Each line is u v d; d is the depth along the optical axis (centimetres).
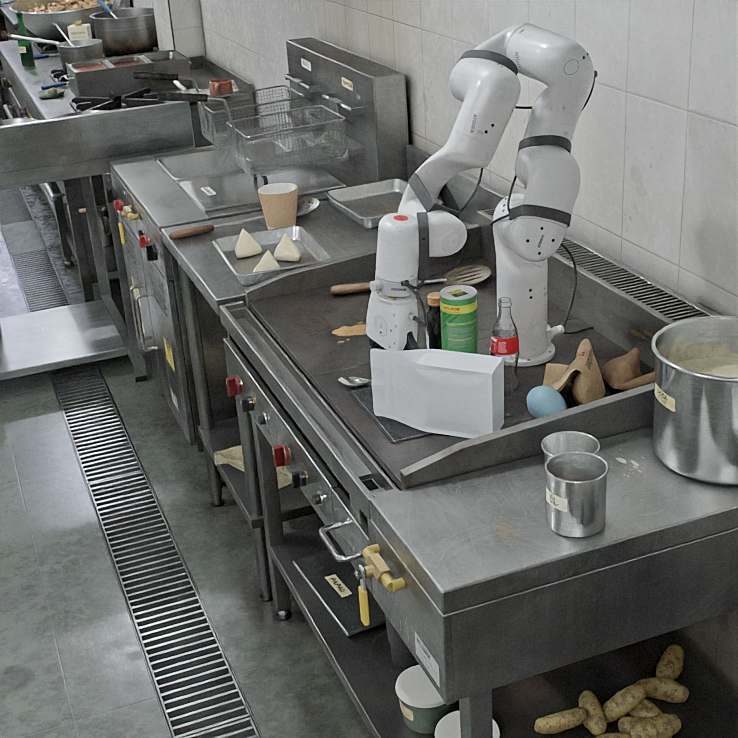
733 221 203.1
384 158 329.3
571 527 164.6
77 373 437.6
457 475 183.7
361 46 355.9
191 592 305.5
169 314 327.1
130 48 578.1
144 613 298.9
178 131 396.5
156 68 504.1
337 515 198.8
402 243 196.6
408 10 316.5
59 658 283.8
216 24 520.6
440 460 181.3
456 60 294.7
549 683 231.0
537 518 170.6
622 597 168.8
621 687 228.7
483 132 194.5
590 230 249.8
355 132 340.8
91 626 294.7
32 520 343.2
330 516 203.5
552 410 193.7
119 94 502.6
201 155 384.7
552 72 194.4
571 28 239.9
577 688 229.2
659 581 170.4
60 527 338.7
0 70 870.4
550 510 166.1
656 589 170.8
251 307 256.0
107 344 431.5
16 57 616.3
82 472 367.7
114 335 439.0
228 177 348.8
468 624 159.8
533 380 212.5
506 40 201.9
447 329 206.6
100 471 368.3
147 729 259.1
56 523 340.8
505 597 160.5
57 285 529.2
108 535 335.0
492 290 254.5
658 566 169.1
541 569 160.9
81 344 433.0
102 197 475.2
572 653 169.5
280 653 280.3
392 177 332.4
